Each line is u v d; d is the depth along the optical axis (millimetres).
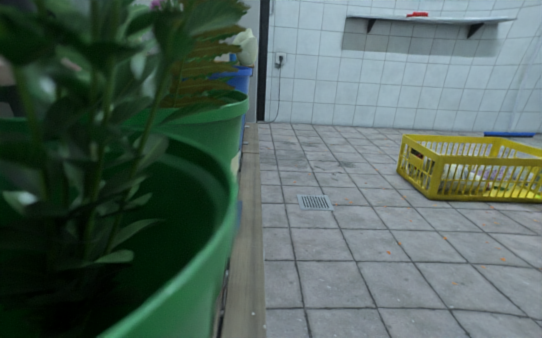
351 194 1545
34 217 175
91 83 138
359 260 1055
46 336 176
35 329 180
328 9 2632
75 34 111
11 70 120
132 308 243
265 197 1444
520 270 1089
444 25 2761
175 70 311
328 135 2617
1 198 210
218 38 370
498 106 3069
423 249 1145
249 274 503
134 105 161
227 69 319
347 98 2911
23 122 207
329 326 794
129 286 190
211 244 95
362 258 1066
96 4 127
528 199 1594
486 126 3132
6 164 145
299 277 954
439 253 1130
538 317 914
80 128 149
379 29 2722
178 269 210
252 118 1570
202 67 321
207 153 177
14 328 234
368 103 2945
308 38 2698
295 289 905
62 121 140
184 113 145
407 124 3054
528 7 2789
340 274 981
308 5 2608
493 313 895
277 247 1088
